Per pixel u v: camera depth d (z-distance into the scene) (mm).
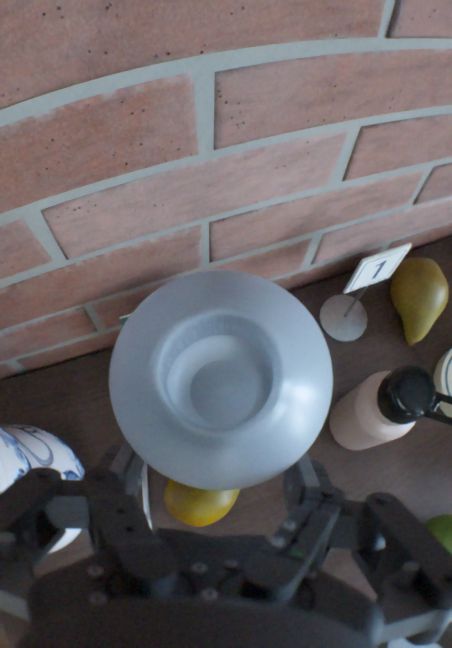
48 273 360
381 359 530
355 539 124
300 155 335
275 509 451
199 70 235
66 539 362
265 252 463
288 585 77
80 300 415
